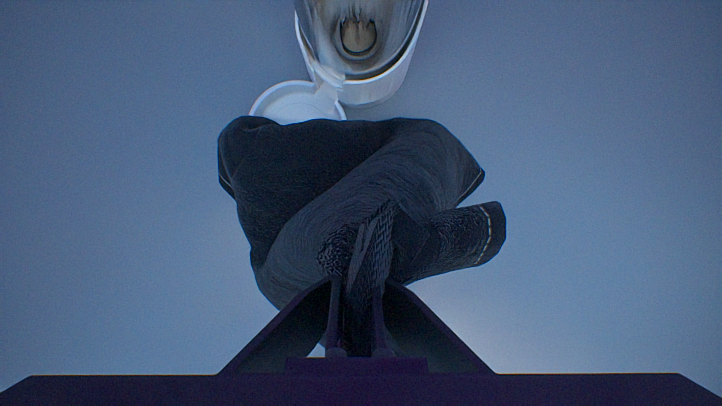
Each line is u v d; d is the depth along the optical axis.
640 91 0.372
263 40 0.372
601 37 0.372
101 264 0.372
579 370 0.373
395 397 0.072
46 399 0.072
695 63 0.372
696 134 0.372
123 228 0.372
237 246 0.372
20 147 0.372
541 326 0.373
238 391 0.073
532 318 0.373
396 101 0.372
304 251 0.201
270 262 0.294
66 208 0.372
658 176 0.372
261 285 0.331
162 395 0.072
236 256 0.372
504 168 0.372
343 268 0.138
